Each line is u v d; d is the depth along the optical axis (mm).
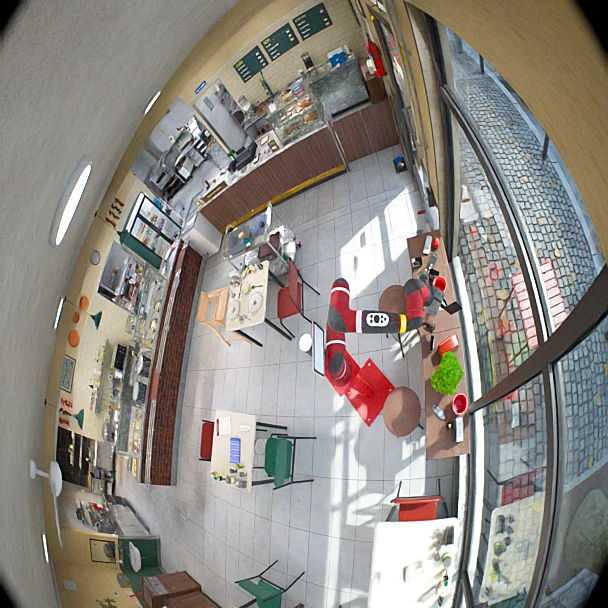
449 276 1538
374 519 2051
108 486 5258
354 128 3201
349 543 2076
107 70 274
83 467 4914
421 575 1108
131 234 5252
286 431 2983
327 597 1904
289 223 4246
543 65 105
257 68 4220
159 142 8226
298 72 4287
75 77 158
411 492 1957
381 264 3000
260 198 4456
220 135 5805
